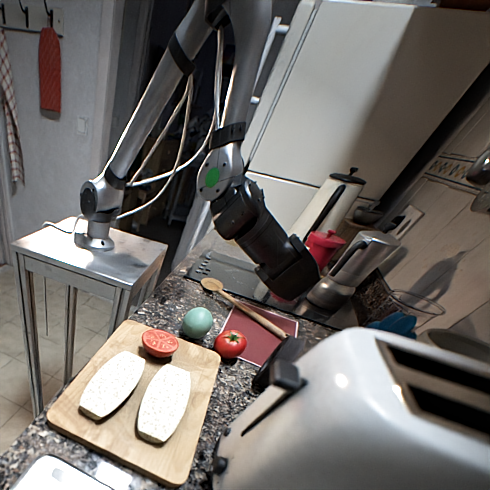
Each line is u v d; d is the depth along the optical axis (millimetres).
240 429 296
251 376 472
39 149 1832
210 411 403
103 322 2167
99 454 330
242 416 310
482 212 545
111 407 337
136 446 325
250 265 825
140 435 330
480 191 541
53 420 335
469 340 333
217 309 621
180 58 409
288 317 641
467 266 515
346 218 963
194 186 4006
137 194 3415
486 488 140
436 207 697
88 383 385
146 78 3059
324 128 886
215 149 431
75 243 705
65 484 297
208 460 345
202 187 467
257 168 1022
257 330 575
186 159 3539
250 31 350
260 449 236
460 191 639
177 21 3083
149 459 316
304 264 504
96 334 2046
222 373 467
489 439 148
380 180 903
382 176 895
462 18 674
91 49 1395
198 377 426
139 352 449
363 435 160
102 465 321
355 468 169
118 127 2375
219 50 403
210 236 991
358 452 164
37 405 1172
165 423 330
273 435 224
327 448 178
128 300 623
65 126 1673
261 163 1008
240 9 343
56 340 1934
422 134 808
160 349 414
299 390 218
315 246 783
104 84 1451
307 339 584
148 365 429
